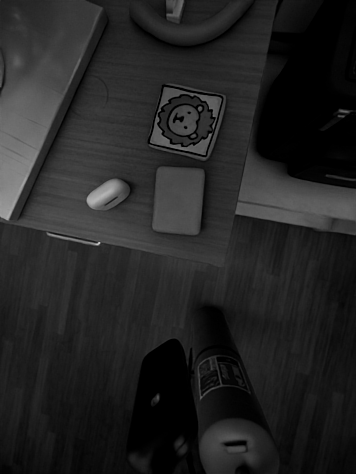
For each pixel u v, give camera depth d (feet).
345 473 3.213
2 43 0.810
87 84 0.830
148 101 0.804
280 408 3.301
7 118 0.814
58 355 3.707
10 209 0.820
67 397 3.704
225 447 1.390
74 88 0.817
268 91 1.497
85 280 3.623
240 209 2.961
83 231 0.844
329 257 3.177
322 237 3.183
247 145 0.767
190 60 0.784
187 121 0.759
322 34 0.822
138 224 0.818
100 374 3.626
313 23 0.925
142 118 0.808
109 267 3.570
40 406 3.766
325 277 3.189
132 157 0.816
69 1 0.776
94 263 3.599
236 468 1.368
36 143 0.802
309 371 3.242
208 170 0.784
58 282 3.680
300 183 1.485
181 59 0.787
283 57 1.481
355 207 1.448
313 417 3.249
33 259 3.725
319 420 3.240
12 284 3.781
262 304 3.301
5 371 3.831
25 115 0.805
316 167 1.143
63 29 0.781
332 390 3.210
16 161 0.813
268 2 0.749
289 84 1.029
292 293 3.247
